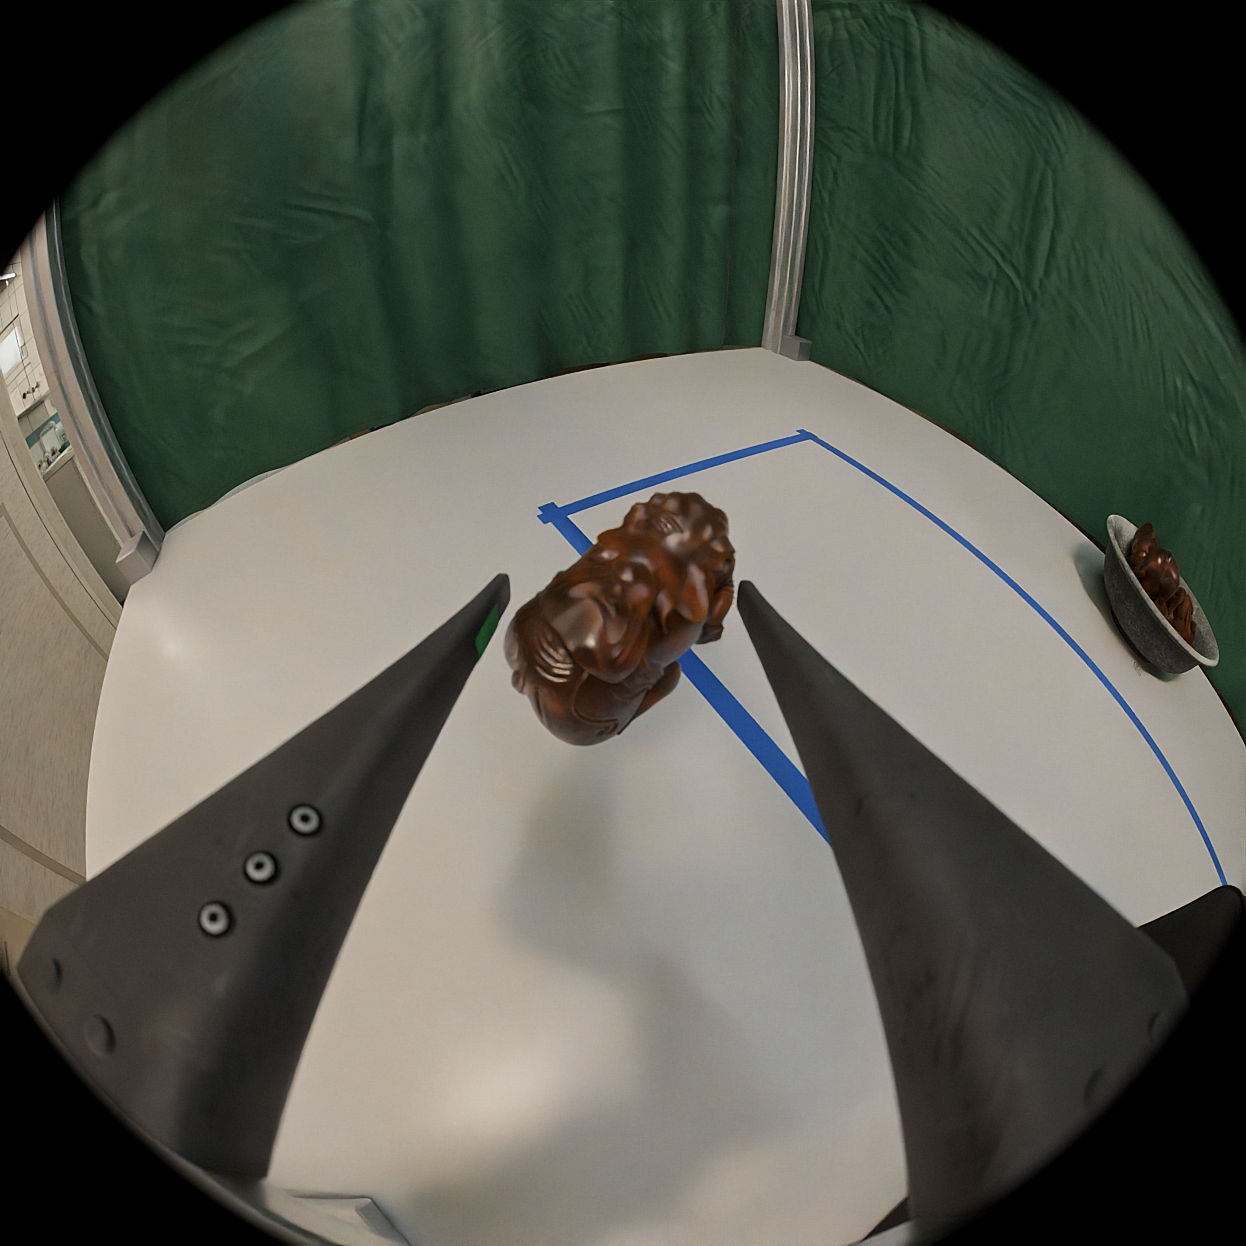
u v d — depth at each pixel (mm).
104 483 255
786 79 276
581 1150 89
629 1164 84
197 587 297
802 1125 89
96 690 645
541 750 211
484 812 190
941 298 396
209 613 275
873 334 521
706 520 106
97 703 635
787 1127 90
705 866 173
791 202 447
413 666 75
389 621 266
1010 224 239
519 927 157
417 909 159
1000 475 419
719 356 615
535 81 240
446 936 152
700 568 106
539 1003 135
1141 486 256
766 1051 117
